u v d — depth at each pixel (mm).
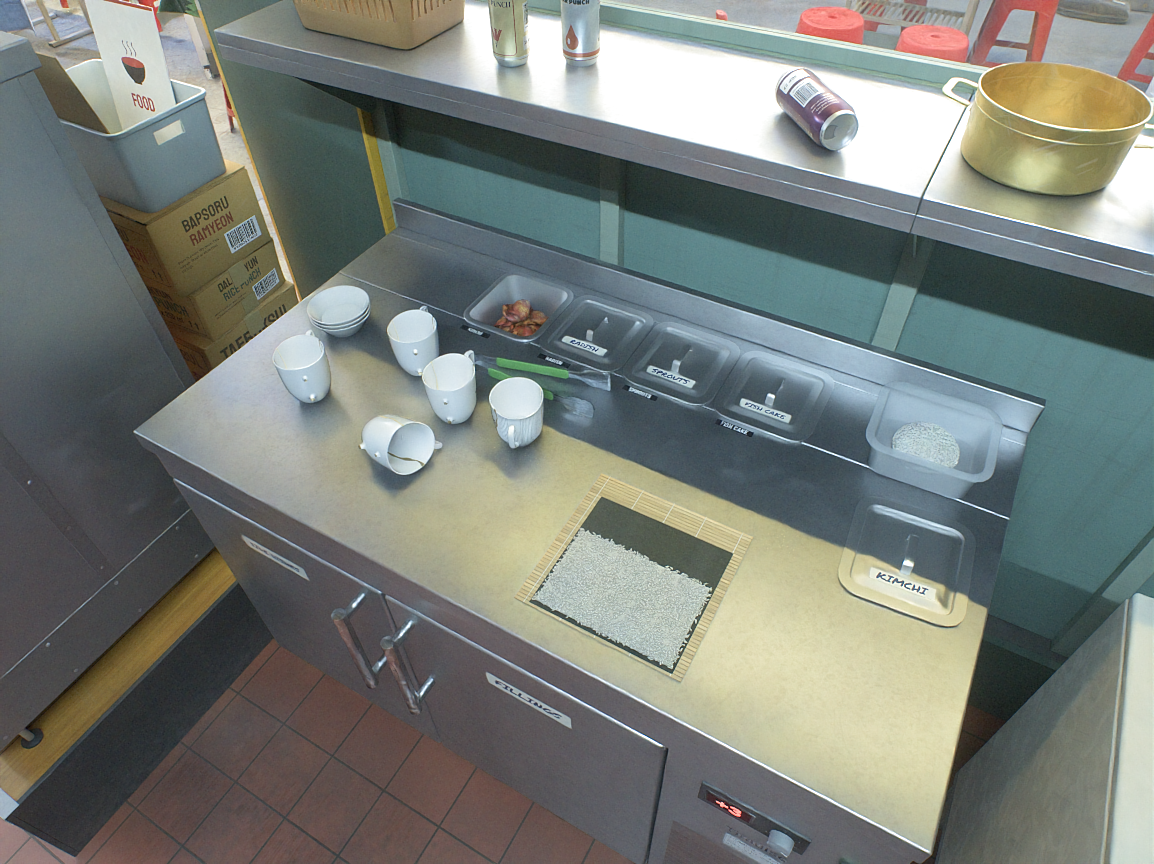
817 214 1245
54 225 1146
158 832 1617
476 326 1390
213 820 1632
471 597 1007
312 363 1274
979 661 1657
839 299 1328
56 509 1313
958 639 952
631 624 967
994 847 1050
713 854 1185
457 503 1114
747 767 873
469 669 1178
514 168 1503
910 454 1120
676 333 1362
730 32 1110
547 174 1472
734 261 1386
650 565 1025
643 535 1064
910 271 1199
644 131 938
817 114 867
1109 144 767
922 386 1227
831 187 864
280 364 1230
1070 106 885
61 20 5041
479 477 1147
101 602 1466
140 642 1639
